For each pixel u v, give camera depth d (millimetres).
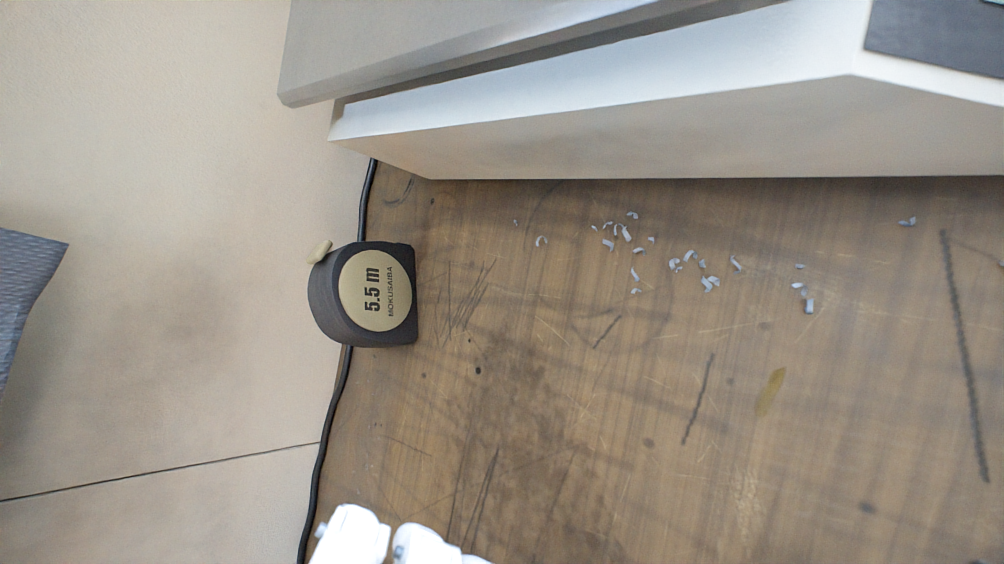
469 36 127
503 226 266
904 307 146
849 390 153
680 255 195
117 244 261
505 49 125
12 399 240
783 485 162
